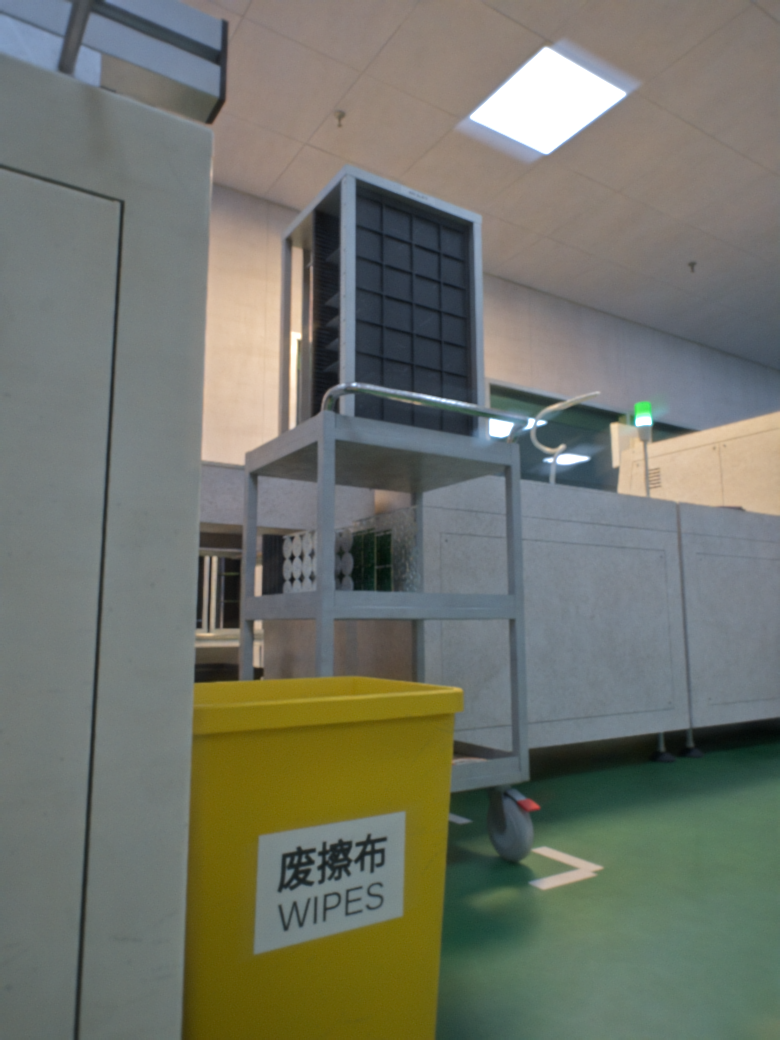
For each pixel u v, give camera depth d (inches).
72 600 14.33
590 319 249.48
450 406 55.26
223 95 19.43
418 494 73.66
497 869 54.87
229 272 178.26
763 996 36.06
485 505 83.73
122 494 15.11
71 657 14.19
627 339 259.03
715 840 62.04
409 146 165.20
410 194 61.07
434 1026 27.65
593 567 92.15
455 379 62.37
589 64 141.37
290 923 24.72
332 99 150.34
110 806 14.23
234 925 23.70
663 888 50.82
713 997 35.98
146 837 14.51
